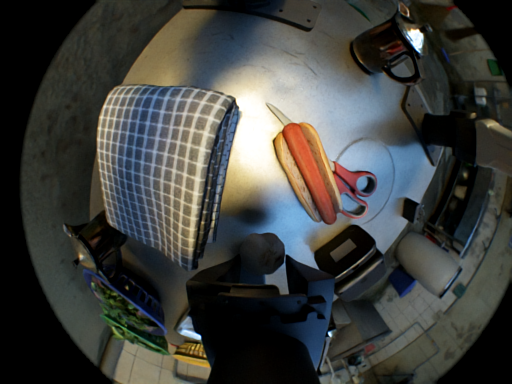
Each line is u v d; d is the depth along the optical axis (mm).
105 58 61
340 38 141
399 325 1141
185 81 136
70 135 68
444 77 908
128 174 94
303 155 141
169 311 245
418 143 210
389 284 1836
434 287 735
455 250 1037
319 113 172
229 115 114
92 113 96
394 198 232
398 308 1383
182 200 105
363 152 195
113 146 83
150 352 355
